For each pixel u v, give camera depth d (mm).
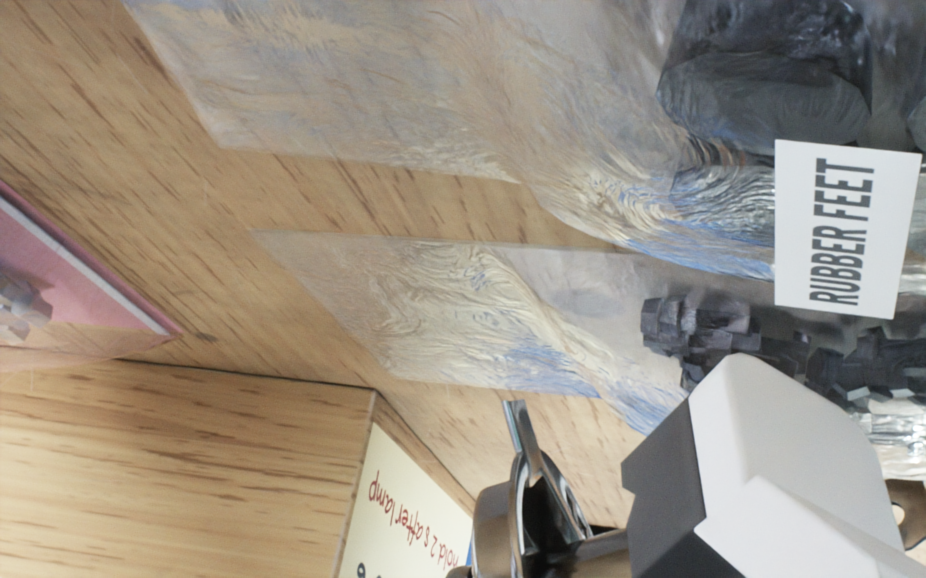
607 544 160
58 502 418
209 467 412
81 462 421
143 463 417
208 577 401
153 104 281
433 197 294
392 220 307
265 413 414
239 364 414
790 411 145
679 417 145
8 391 434
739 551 128
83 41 264
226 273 353
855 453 147
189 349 411
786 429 142
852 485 142
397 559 433
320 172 294
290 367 408
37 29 264
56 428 427
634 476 147
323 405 410
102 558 410
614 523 489
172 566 404
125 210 330
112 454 420
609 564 157
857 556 114
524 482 160
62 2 254
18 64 277
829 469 142
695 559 138
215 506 407
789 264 233
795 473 138
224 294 366
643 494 144
